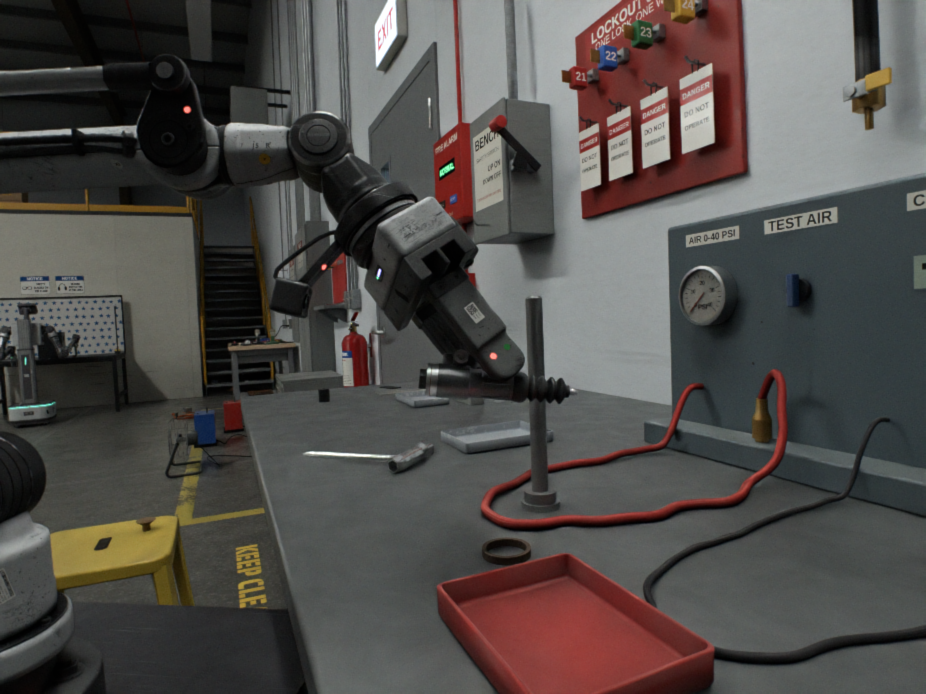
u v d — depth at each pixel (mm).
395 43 2396
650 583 363
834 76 748
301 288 388
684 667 256
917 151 662
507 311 1666
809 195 794
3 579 392
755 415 622
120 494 3618
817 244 579
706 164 946
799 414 609
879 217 521
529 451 748
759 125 860
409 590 378
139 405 7864
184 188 404
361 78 3089
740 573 379
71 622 444
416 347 2433
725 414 702
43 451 5013
